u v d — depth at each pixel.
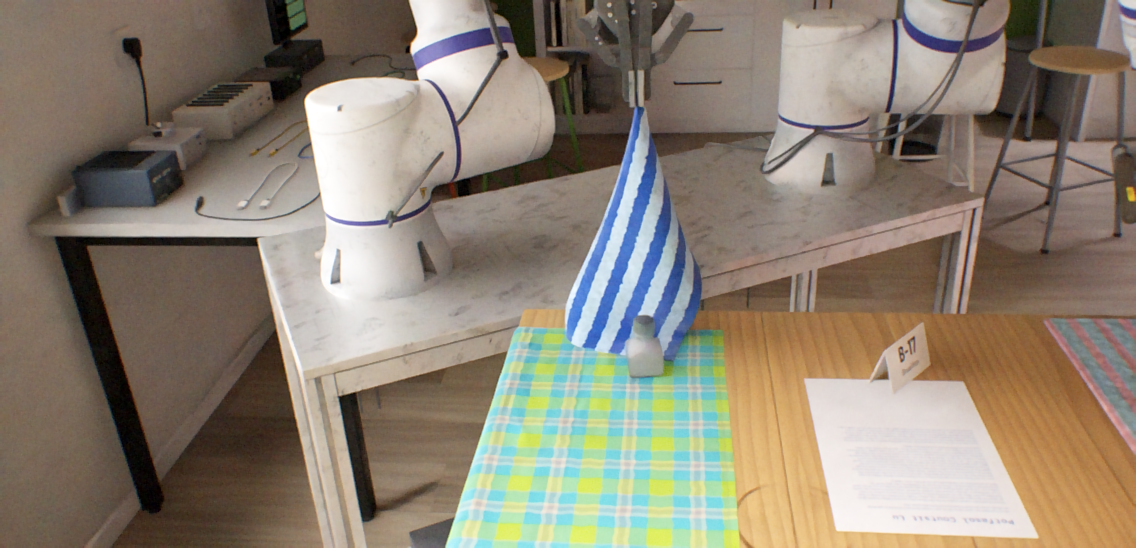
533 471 0.901
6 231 1.872
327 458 1.259
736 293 3.177
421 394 2.719
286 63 2.856
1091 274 3.178
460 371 2.820
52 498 2.013
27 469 1.935
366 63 3.023
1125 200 0.720
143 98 2.349
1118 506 0.821
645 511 0.843
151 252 2.388
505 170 4.354
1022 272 3.214
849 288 3.171
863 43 1.540
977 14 1.430
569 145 4.627
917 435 0.922
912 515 0.822
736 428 0.948
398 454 2.471
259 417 2.654
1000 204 3.737
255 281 2.977
